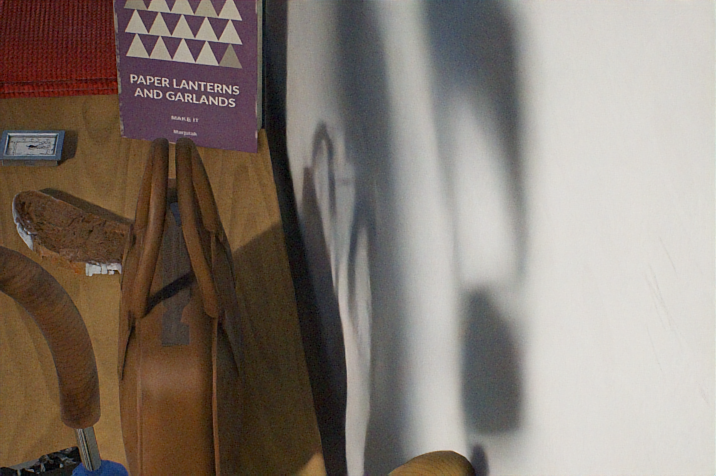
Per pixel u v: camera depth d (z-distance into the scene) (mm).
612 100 585
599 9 593
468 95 824
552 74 663
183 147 1238
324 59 1374
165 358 1222
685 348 524
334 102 1328
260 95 1688
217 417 1245
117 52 1634
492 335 805
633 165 566
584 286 637
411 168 999
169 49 1623
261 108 1700
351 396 1341
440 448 962
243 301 1518
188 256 1309
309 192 1545
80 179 1644
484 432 838
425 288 978
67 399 985
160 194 1220
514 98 730
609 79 587
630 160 569
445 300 919
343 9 1244
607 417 617
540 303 707
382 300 1145
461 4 826
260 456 1376
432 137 926
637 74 555
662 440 553
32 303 941
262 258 1564
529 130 707
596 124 607
